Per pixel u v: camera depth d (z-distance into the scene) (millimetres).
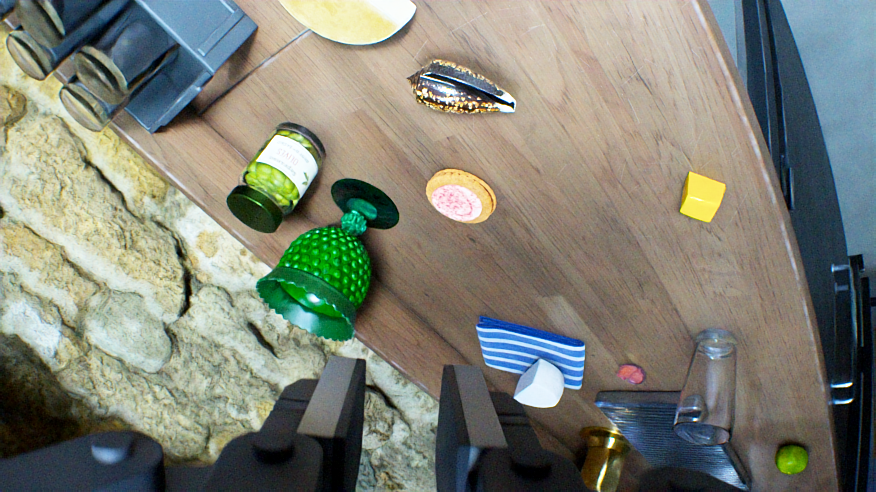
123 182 644
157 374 662
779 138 597
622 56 391
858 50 1023
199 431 671
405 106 526
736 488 58
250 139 672
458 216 612
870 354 1308
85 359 588
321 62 519
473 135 523
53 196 558
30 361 547
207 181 669
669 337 665
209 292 724
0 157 531
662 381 763
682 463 926
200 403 700
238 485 55
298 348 797
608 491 937
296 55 523
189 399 688
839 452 901
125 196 650
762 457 847
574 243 593
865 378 1280
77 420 572
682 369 715
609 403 880
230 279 744
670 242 531
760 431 774
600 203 528
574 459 1174
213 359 715
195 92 503
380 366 900
